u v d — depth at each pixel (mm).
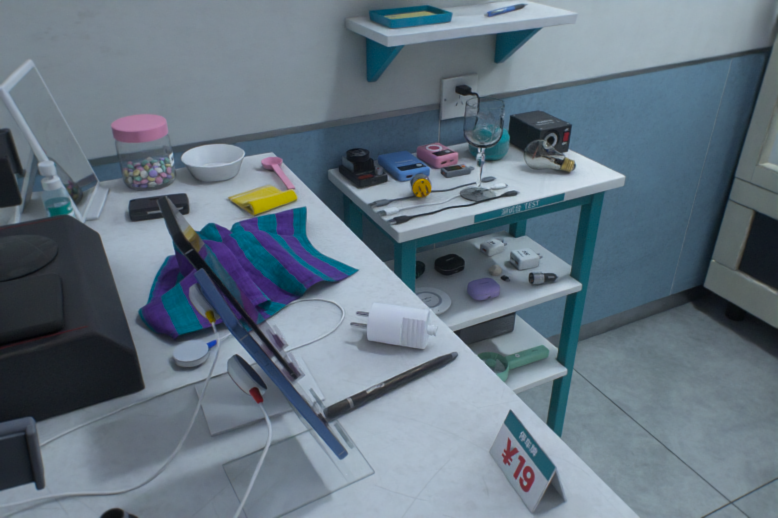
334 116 1301
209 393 566
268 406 552
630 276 1986
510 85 1464
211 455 510
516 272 1447
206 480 490
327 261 752
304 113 1269
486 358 1528
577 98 1570
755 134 1827
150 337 638
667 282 2089
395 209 1154
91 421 540
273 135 1258
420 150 1359
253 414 544
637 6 1530
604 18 1501
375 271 742
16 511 469
